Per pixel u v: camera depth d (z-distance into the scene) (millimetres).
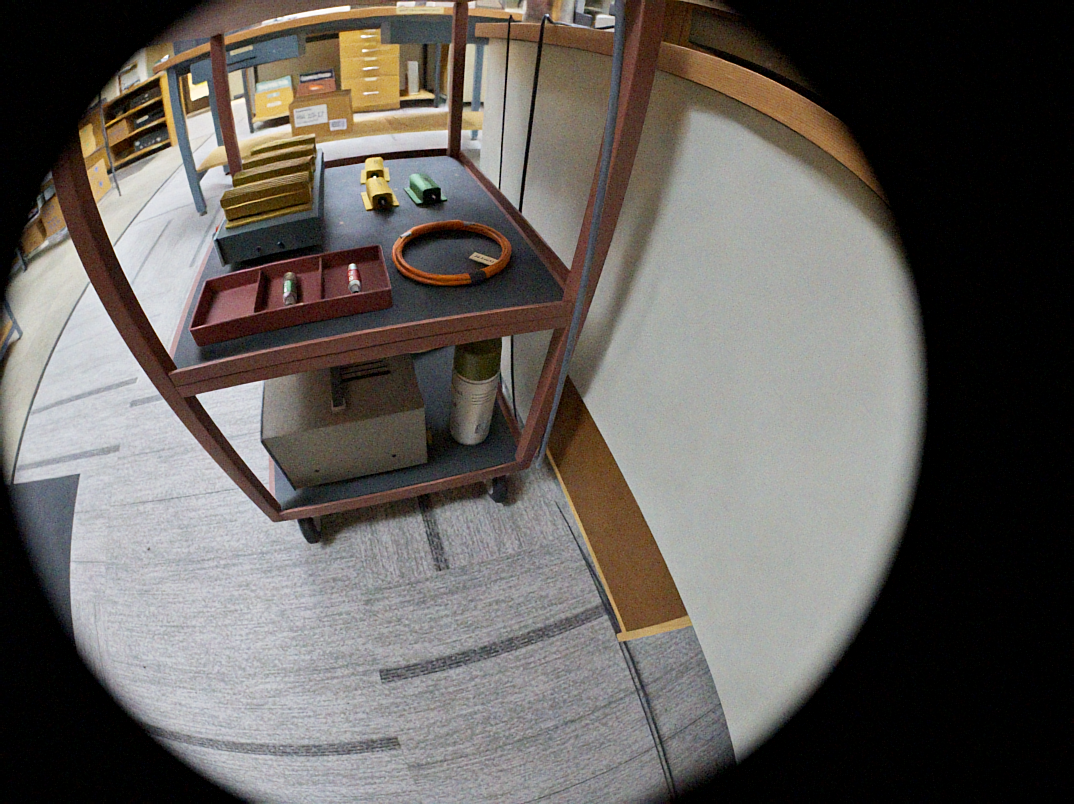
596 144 380
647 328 379
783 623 214
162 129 2606
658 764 390
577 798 365
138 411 808
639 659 538
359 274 375
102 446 728
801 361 206
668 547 389
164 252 1313
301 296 366
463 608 605
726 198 237
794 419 218
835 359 175
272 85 2444
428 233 458
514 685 519
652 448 404
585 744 441
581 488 641
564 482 706
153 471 710
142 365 265
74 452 700
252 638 531
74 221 152
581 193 440
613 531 552
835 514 178
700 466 330
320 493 573
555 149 466
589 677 524
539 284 400
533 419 527
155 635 486
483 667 539
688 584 354
